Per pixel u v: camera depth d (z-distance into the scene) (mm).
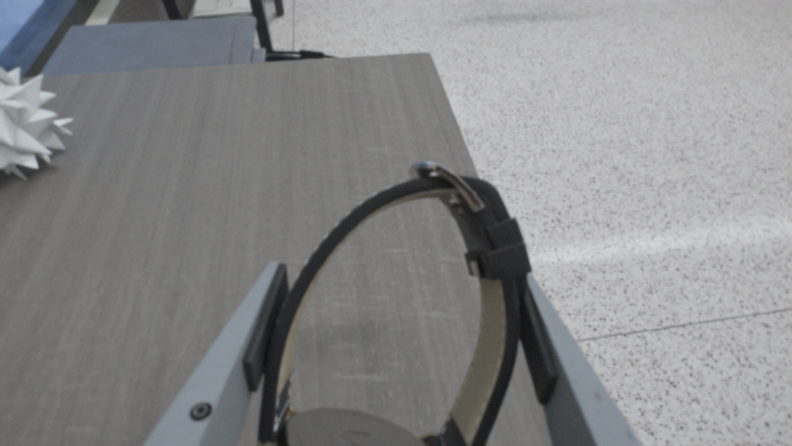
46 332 197
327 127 295
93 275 217
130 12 1230
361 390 183
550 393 92
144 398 180
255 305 99
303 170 268
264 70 338
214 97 315
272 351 95
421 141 288
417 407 179
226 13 1436
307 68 341
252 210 246
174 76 331
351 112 306
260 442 92
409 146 284
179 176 262
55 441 169
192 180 261
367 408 179
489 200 101
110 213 243
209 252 227
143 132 288
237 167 268
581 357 90
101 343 194
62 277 216
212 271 220
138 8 1286
